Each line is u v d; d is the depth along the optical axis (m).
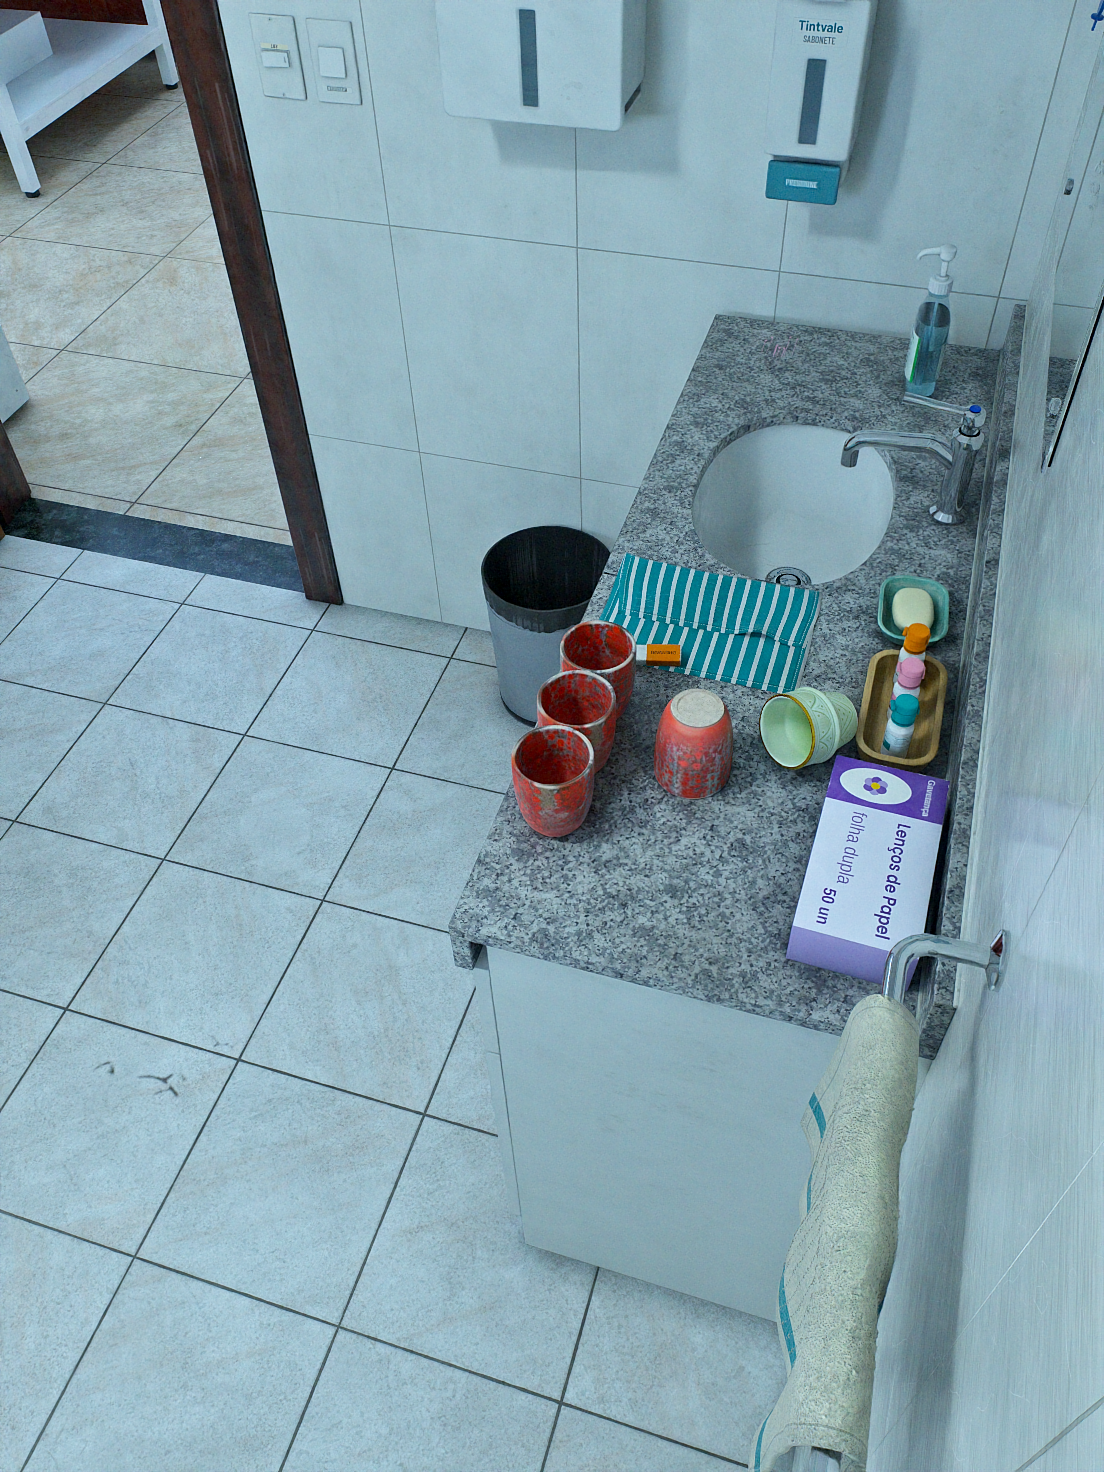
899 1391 0.877
